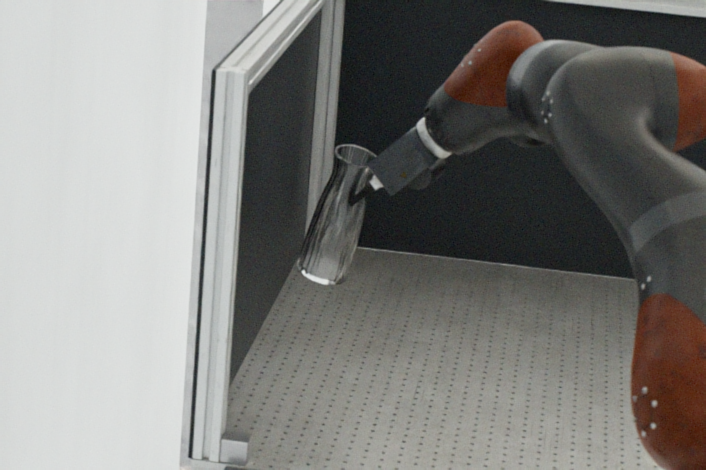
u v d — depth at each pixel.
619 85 2.119
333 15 3.498
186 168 3.698
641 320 1.987
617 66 2.135
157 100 3.390
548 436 2.782
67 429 3.049
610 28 3.410
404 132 3.557
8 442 2.732
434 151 2.626
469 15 3.468
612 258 3.523
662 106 2.124
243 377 2.962
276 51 2.746
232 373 2.930
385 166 2.633
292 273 3.469
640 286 2.031
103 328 3.203
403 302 3.341
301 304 3.306
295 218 3.459
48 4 2.670
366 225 3.624
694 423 1.860
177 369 3.844
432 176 2.640
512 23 2.543
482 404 2.895
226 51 3.714
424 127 2.627
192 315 3.882
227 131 2.521
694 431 1.861
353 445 2.724
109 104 3.066
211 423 2.632
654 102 2.121
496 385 2.974
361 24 3.522
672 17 3.376
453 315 3.286
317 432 2.764
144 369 3.547
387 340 3.151
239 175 2.534
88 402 3.162
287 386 2.933
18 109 2.592
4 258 2.611
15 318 2.695
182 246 3.748
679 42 3.385
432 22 3.488
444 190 3.568
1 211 2.572
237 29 3.696
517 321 3.271
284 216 3.310
